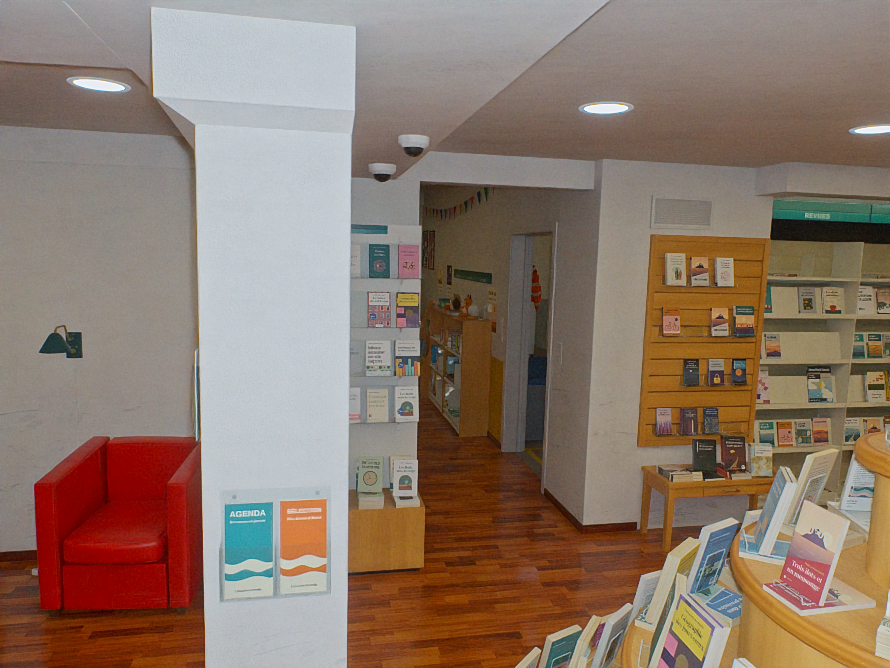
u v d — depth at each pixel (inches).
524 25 50.44
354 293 152.17
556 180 165.32
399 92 72.37
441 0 45.93
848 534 63.47
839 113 107.21
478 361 261.10
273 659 59.37
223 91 50.37
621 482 174.55
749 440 179.50
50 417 148.43
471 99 74.71
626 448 173.57
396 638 124.17
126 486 145.65
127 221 146.51
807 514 53.52
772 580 55.73
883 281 192.85
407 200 158.44
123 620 127.72
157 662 115.06
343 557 59.48
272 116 52.44
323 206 55.23
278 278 55.24
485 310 261.04
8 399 146.21
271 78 50.94
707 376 174.90
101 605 127.67
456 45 55.67
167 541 129.14
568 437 183.53
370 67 62.95
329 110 52.41
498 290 251.61
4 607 131.16
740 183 170.52
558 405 190.92
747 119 113.51
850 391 200.18
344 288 56.45
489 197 264.36
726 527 72.54
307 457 57.66
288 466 57.42
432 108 79.83
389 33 53.10
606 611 135.69
